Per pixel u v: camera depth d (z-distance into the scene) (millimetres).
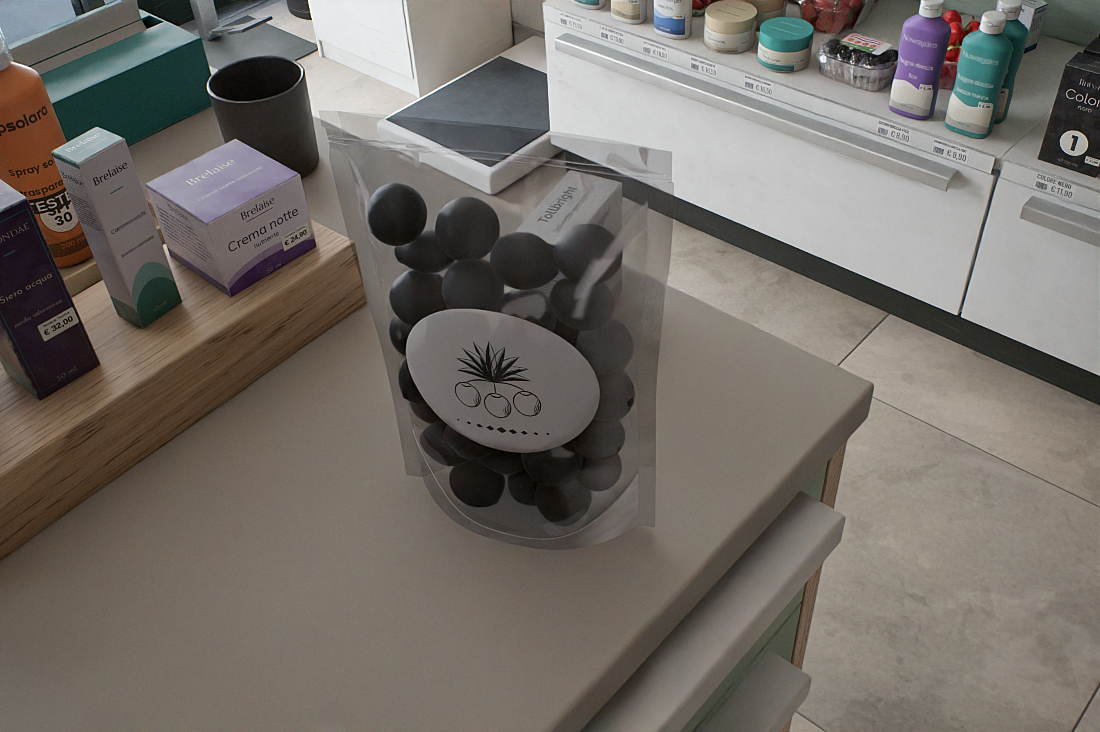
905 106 1765
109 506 600
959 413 1858
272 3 3234
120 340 626
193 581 559
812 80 1881
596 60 2102
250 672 518
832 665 1515
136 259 609
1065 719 1439
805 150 1922
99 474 602
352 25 2778
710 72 1965
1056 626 1543
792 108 1892
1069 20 1917
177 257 676
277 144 803
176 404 625
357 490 599
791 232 2047
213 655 526
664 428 622
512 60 2732
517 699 500
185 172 655
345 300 702
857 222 1930
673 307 701
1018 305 1798
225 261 635
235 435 635
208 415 649
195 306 646
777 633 755
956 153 1718
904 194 1832
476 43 2824
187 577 561
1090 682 1476
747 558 606
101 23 900
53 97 828
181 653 527
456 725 492
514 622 531
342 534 577
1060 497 1713
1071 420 1833
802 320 2057
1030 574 1610
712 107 2014
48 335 577
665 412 631
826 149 1890
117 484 611
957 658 1513
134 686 515
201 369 629
